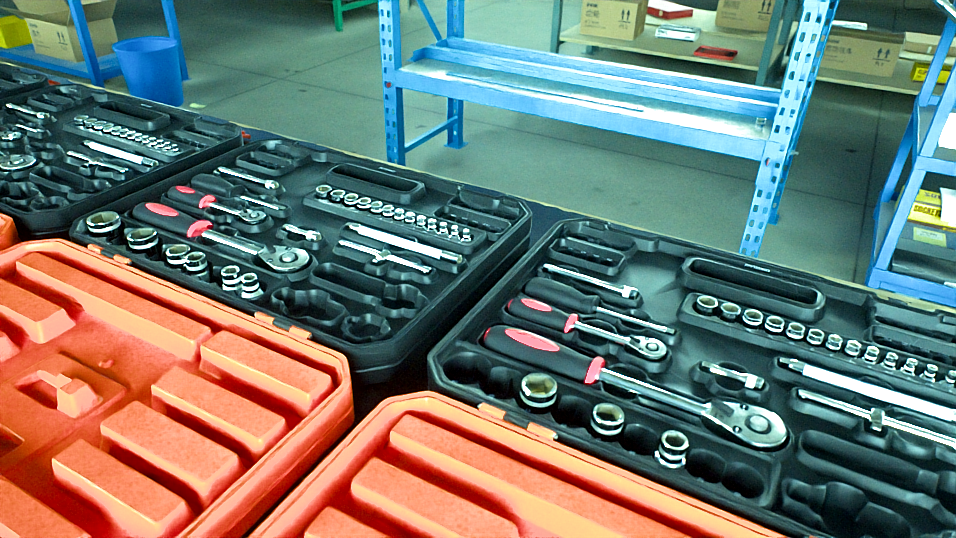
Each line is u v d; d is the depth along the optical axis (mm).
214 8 5315
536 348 581
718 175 2828
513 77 2383
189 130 1031
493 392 584
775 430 511
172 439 491
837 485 476
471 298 706
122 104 1091
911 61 3589
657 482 475
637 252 752
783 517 444
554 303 656
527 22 5131
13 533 425
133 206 814
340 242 737
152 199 834
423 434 506
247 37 4580
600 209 2544
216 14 5141
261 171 907
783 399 557
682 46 3756
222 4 5445
